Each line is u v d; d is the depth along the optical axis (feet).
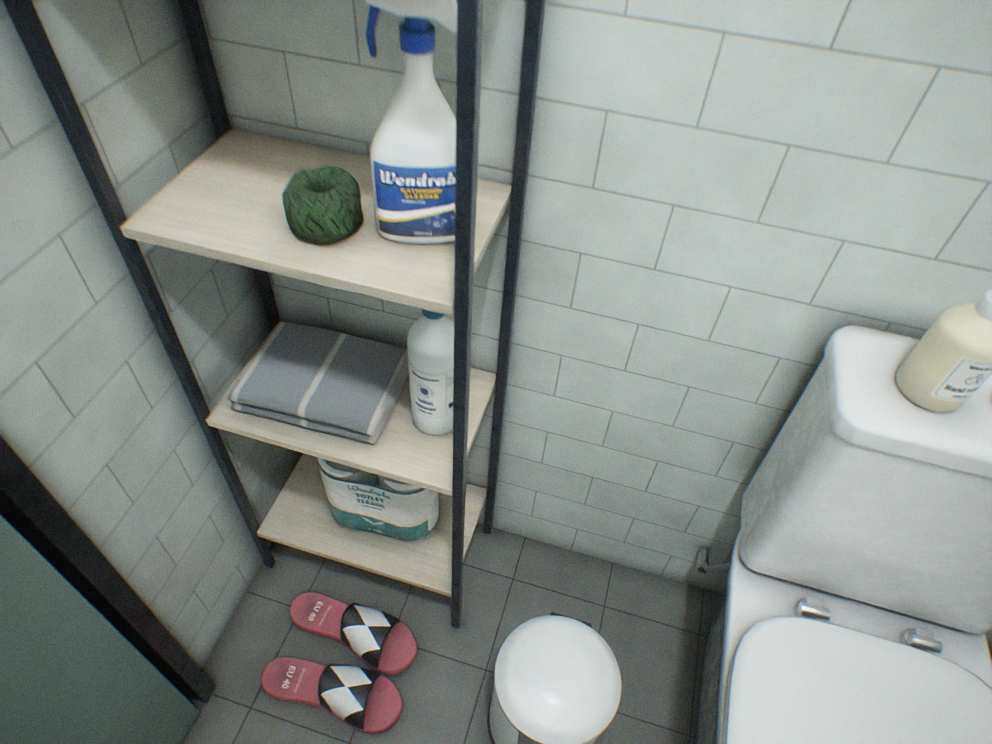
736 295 2.862
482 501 4.495
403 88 2.095
